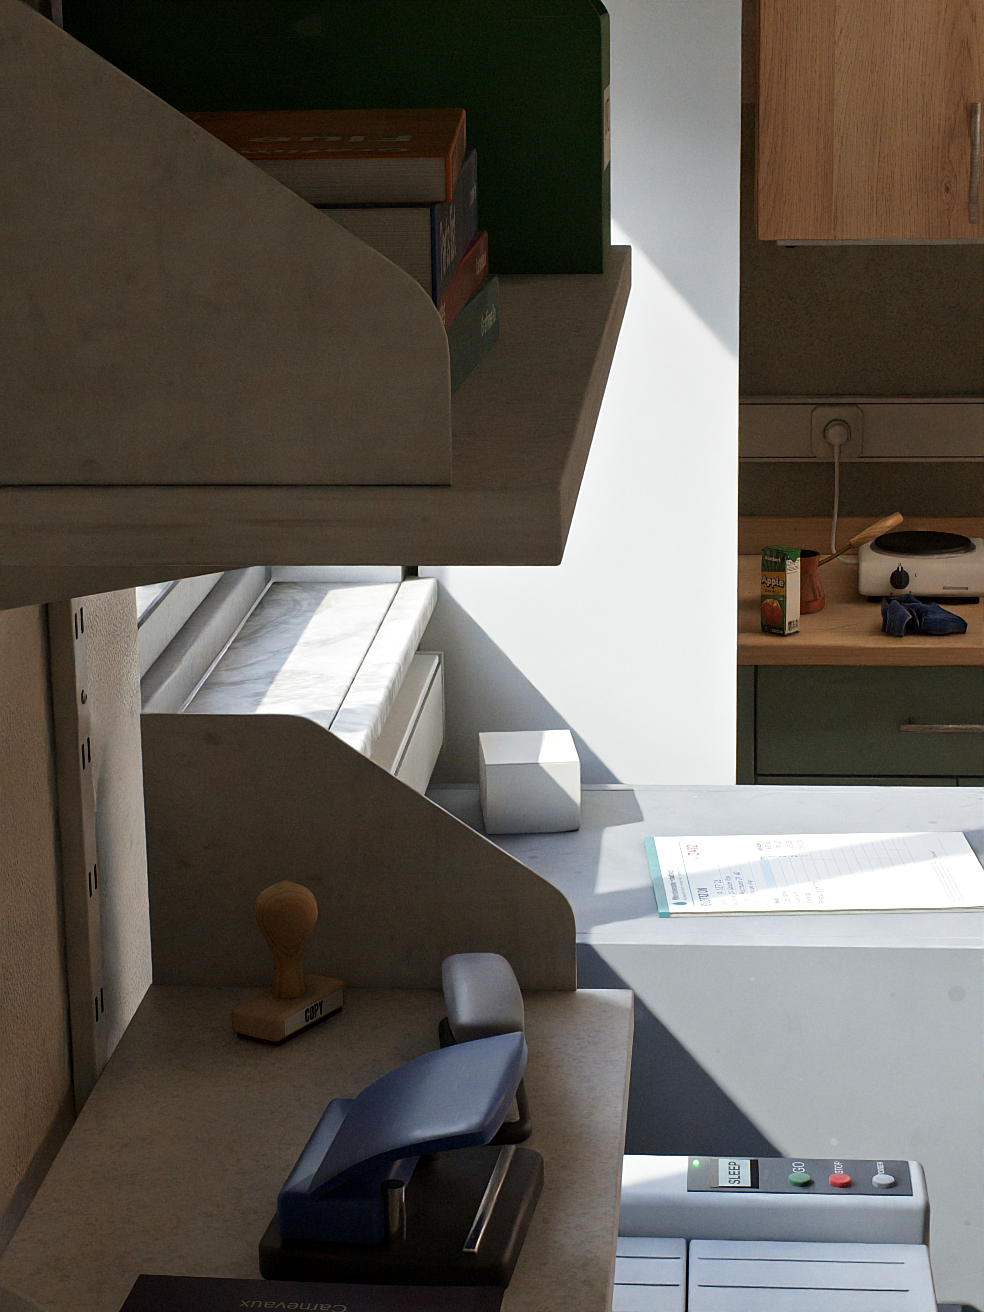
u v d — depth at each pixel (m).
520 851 2.588
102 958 1.431
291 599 2.712
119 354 0.758
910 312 4.316
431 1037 1.407
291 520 0.762
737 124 2.668
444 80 1.234
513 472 0.778
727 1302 1.839
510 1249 1.144
